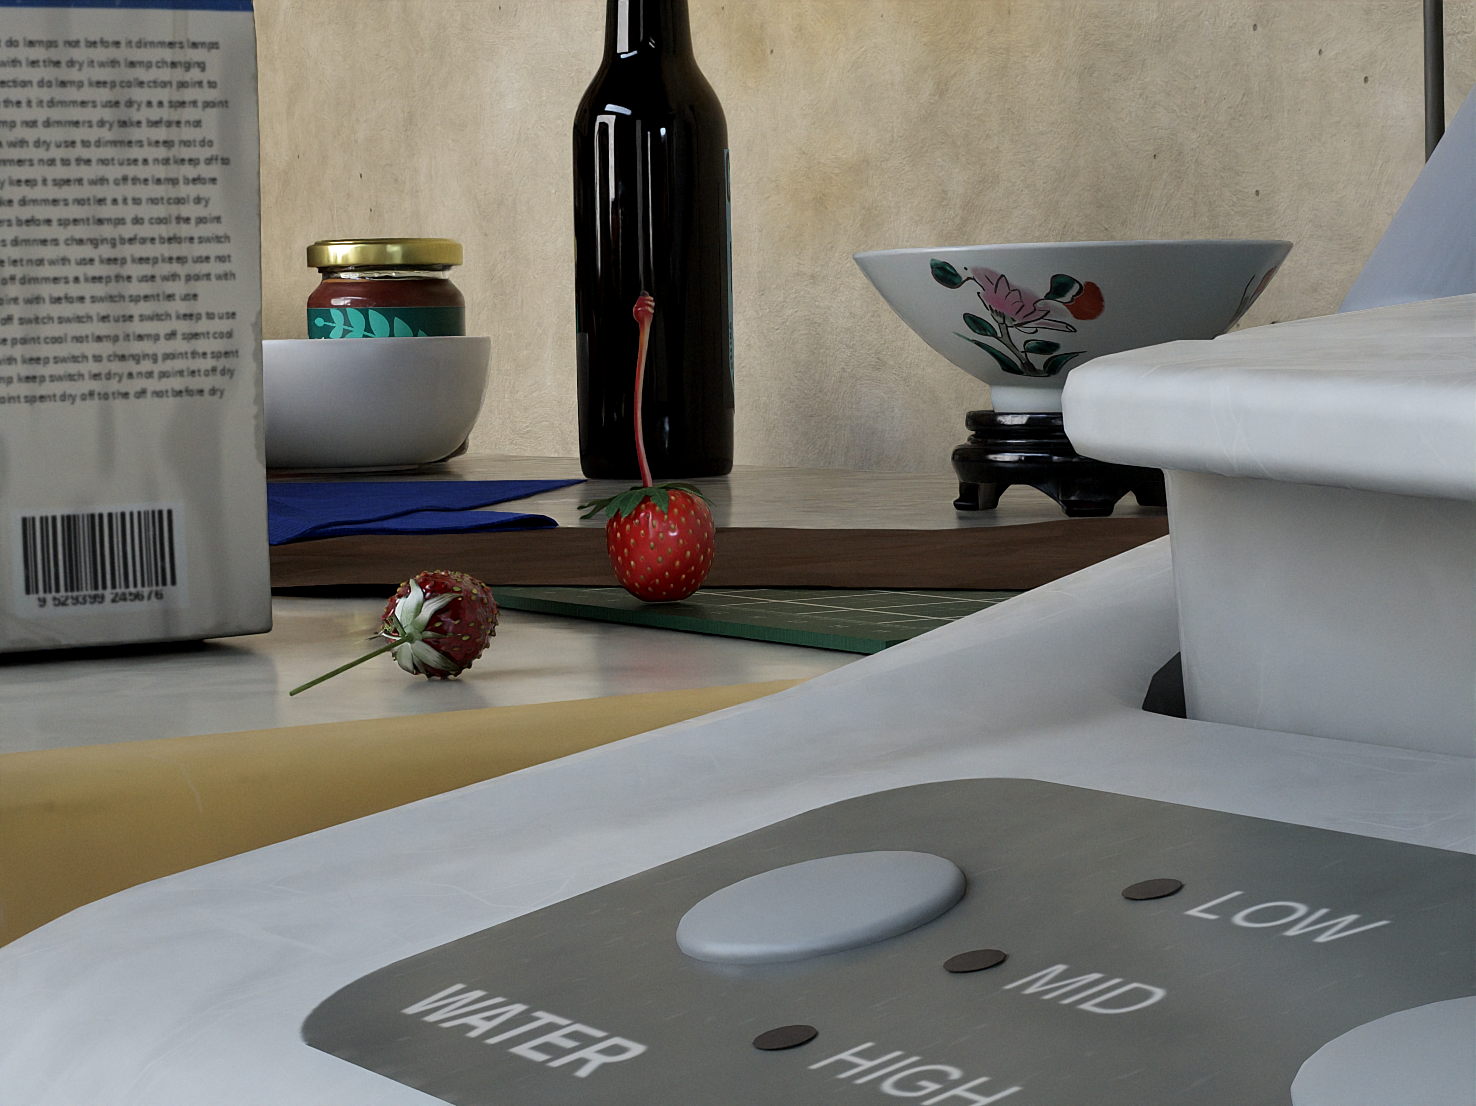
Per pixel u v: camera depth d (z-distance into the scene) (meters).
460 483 1.172
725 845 0.280
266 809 0.427
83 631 0.576
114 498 0.578
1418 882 0.233
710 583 0.662
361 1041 0.248
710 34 1.561
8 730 0.479
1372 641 0.295
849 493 1.073
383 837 0.313
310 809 0.430
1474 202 0.885
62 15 0.570
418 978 0.261
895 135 1.438
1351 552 0.295
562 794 0.317
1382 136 1.183
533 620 0.629
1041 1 1.346
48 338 0.571
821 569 0.691
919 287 0.911
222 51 0.583
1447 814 0.259
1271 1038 0.209
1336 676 0.299
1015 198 1.368
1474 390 0.245
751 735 0.327
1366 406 0.257
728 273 1.210
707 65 1.565
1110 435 0.298
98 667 0.565
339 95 1.903
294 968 0.273
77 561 0.575
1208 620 0.315
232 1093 0.249
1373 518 0.292
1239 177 1.249
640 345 0.622
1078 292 0.891
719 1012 0.237
